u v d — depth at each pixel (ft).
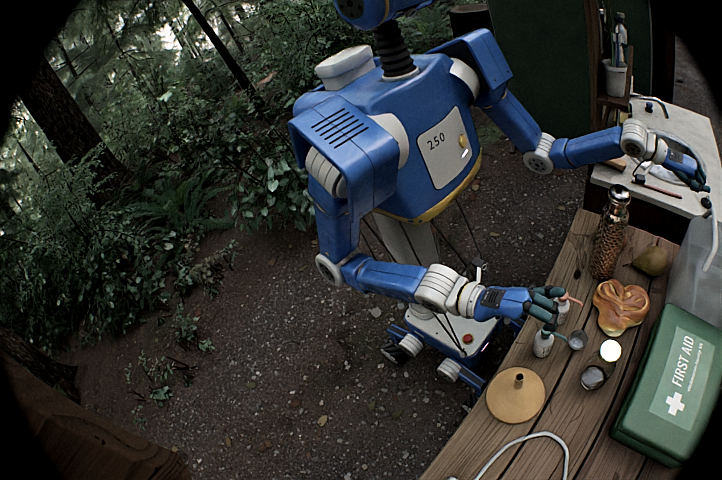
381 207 2.526
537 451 1.710
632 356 1.816
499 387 1.995
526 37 5.284
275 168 6.036
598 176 2.757
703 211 1.992
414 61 2.138
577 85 5.293
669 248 2.166
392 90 1.893
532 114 6.631
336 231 2.289
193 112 20.990
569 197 6.315
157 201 12.758
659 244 2.239
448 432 4.305
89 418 0.346
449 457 1.901
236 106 17.488
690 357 1.346
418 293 1.967
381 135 1.679
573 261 2.521
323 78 2.305
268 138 9.403
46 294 9.359
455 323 4.233
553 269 2.550
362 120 1.724
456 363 4.063
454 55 2.220
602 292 2.117
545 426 1.800
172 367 6.769
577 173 6.685
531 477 1.608
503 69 2.219
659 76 5.778
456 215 7.074
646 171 1.831
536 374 2.032
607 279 2.272
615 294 2.044
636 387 1.468
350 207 1.846
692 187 1.659
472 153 2.518
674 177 2.806
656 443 1.161
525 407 1.851
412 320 4.479
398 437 4.492
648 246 2.282
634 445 1.350
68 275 8.562
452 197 2.449
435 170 2.263
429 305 1.997
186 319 7.034
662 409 1.266
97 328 8.870
